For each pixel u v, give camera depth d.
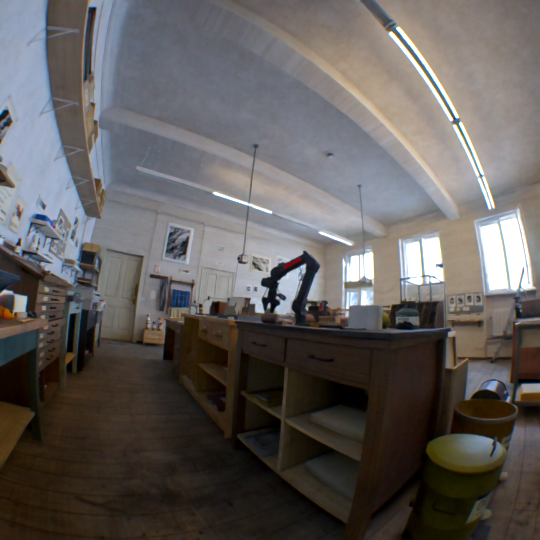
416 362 0.850
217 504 0.753
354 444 0.731
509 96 1.762
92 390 1.763
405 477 0.756
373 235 7.303
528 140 2.279
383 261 6.873
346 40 1.879
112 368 2.629
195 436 1.398
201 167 4.614
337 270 8.442
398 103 2.616
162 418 1.585
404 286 6.261
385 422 0.618
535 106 1.627
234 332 1.616
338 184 4.924
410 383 0.803
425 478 0.521
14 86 0.668
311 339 0.946
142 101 2.818
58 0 0.446
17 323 0.658
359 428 0.808
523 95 1.603
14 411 0.685
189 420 1.644
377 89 2.473
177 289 5.762
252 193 5.631
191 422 1.613
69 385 1.692
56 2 0.452
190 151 3.677
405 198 5.084
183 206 6.125
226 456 1.196
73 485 0.573
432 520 0.391
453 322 4.763
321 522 0.655
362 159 3.985
